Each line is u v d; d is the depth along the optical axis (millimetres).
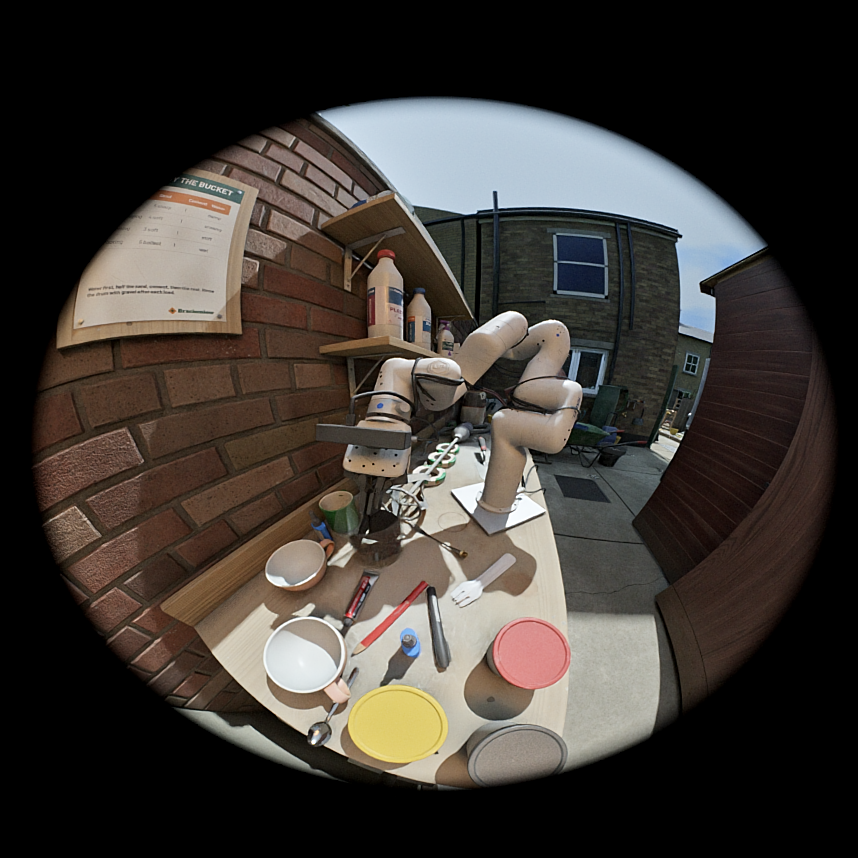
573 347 2797
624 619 503
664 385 2373
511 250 2311
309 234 223
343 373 461
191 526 182
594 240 1706
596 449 2816
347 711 78
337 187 186
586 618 570
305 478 406
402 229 269
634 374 2543
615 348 2457
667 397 2467
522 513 461
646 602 543
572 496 1579
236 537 252
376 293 314
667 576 619
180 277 91
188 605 122
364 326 481
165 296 88
